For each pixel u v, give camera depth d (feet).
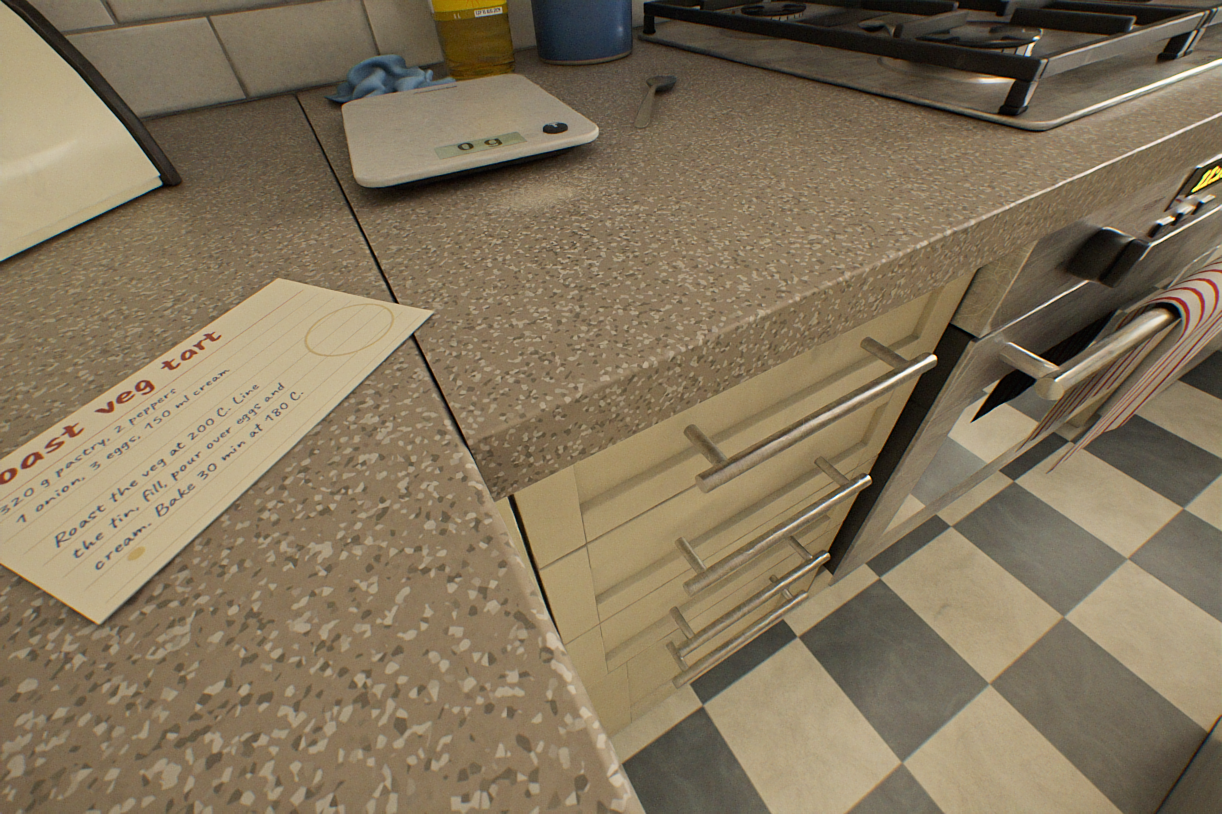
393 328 0.730
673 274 0.792
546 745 0.356
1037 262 1.241
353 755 0.359
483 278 0.821
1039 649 3.015
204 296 0.839
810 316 0.769
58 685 0.407
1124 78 1.283
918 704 2.856
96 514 0.525
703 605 1.865
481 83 1.537
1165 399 4.333
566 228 0.930
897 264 0.806
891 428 1.715
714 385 0.751
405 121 1.296
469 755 0.355
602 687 1.849
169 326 0.780
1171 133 1.061
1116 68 1.349
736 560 1.305
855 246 0.816
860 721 2.816
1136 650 2.978
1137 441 4.041
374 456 0.561
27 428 0.632
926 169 1.012
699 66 1.750
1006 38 1.345
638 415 0.700
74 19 1.518
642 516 1.183
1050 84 1.288
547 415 0.605
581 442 0.672
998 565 3.396
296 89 1.874
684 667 1.863
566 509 0.998
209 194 1.176
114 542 0.498
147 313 0.812
